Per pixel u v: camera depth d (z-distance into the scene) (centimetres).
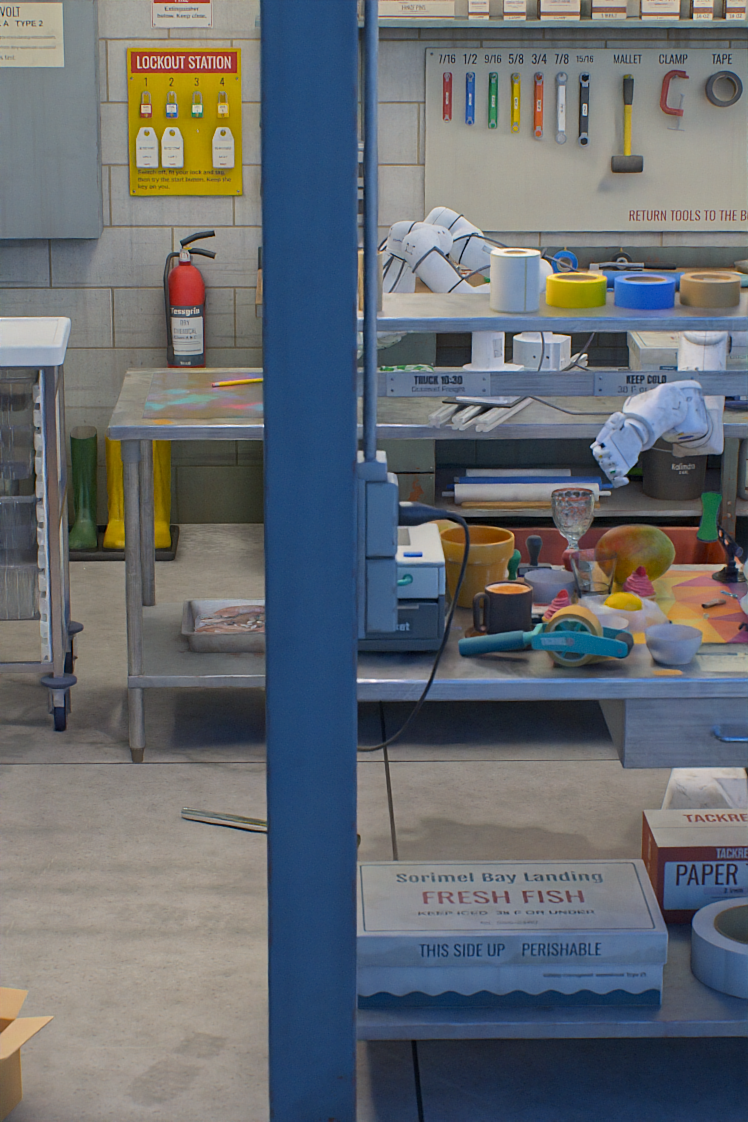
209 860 600.1
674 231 871.7
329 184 379.6
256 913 570.6
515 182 865.6
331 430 389.3
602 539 498.0
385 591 399.5
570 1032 465.6
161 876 590.8
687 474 843.8
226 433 637.8
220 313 875.8
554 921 472.2
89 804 634.7
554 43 855.4
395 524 397.0
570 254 851.9
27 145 842.6
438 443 889.8
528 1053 505.2
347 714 401.2
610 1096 488.0
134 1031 514.0
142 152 857.7
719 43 857.0
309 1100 418.2
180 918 567.8
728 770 548.1
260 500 893.3
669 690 446.0
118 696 714.7
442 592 455.7
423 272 638.0
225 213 867.0
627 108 854.8
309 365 386.6
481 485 839.2
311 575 395.1
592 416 648.1
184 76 853.7
